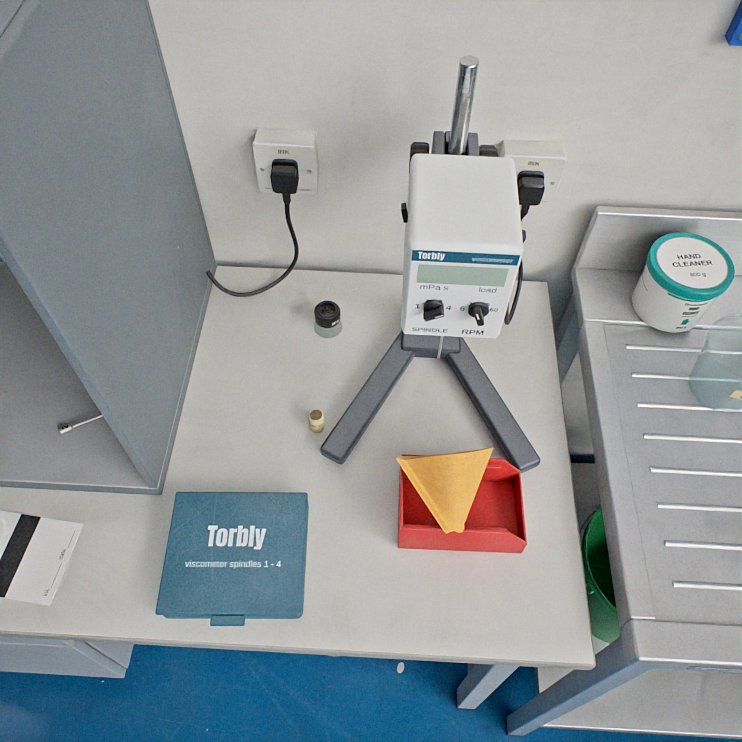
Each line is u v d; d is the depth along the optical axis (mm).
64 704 1478
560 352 1201
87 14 614
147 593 834
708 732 1310
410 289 659
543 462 943
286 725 1463
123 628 810
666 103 870
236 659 1536
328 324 1031
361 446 952
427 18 794
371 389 970
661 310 981
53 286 577
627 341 1011
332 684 1510
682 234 988
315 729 1460
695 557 828
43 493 905
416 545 859
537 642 810
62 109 577
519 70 842
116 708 1476
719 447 914
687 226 995
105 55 656
